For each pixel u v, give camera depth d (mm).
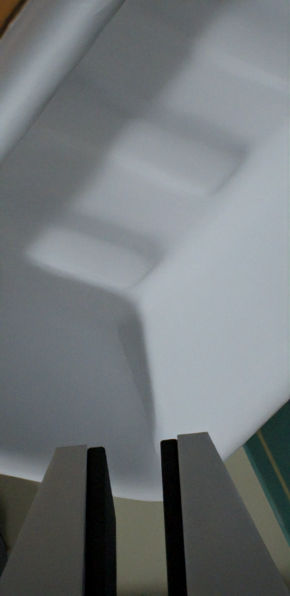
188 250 279
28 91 208
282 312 271
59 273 275
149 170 261
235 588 151
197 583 152
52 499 168
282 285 271
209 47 246
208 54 248
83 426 276
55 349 278
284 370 272
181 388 283
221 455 283
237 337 276
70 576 156
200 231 277
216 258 277
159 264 280
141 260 275
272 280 272
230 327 277
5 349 270
